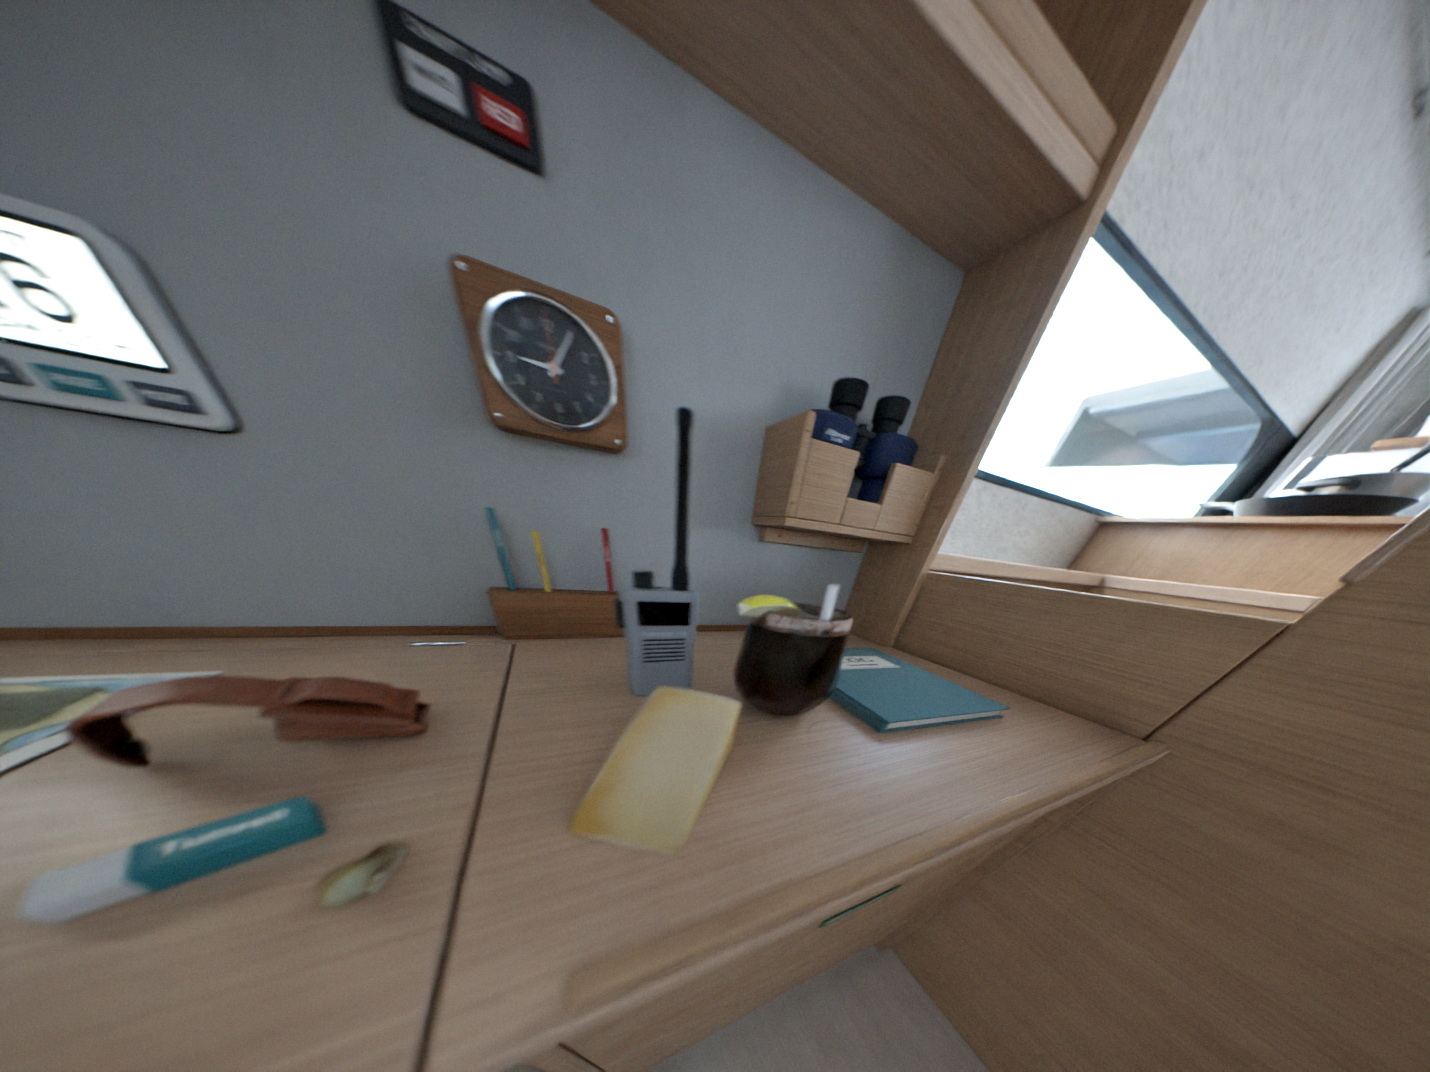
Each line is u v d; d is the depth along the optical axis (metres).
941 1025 0.647
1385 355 0.994
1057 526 0.939
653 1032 0.302
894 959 0.744
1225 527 0.823
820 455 0.378
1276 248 0.662
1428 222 0.772
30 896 0.112
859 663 0.439
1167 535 0.902
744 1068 0.566
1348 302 0.833
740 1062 0.572
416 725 0.223
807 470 0.382
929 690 0.376
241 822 0.144
